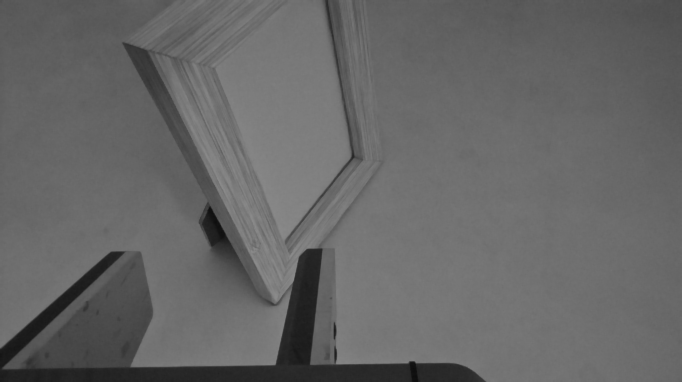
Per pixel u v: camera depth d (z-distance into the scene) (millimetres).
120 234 364
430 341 323
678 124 433
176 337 322
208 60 209
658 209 383
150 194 384
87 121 425
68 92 444
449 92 451
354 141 360
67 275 345
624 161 409
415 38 493
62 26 495
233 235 279
